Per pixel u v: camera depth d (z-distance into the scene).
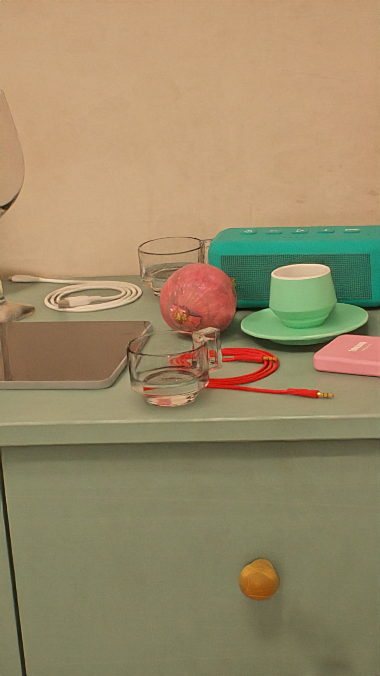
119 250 1.878
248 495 1.451
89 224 1.874
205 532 1.467
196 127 1.824
